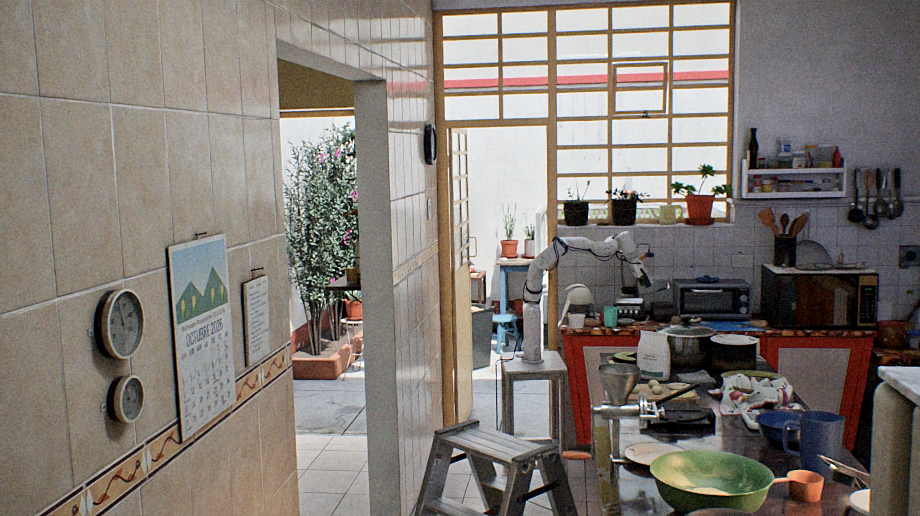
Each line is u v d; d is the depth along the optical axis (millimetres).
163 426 1654
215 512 1890
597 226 4822
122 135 1507
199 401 1793
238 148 2031
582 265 4860
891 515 577
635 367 2508
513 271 7738
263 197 2195
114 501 1474
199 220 1816
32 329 1252
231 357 1963
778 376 3300
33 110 1258
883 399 588
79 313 1372
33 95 1258
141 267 1571
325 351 7119
